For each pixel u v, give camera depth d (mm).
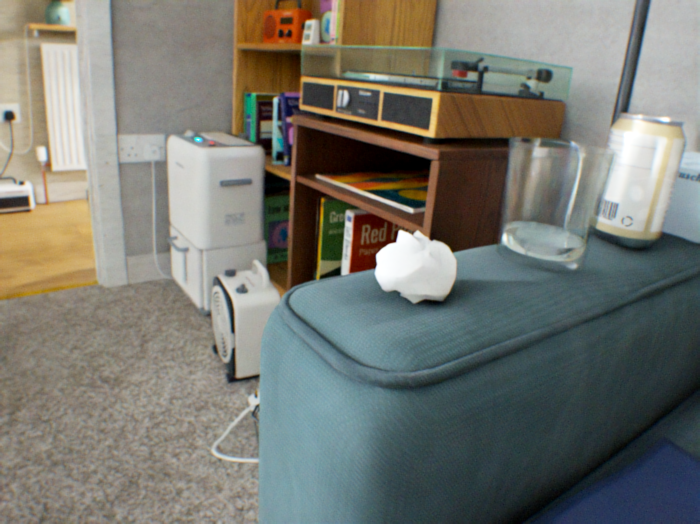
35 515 801
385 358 263
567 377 327
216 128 1685
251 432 1054
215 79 1626
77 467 913
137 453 965
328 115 1075
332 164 1195
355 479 263
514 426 306
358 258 1092
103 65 1410
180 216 1513
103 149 1488
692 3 801
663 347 426
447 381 265
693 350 487
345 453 261
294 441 297
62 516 807
